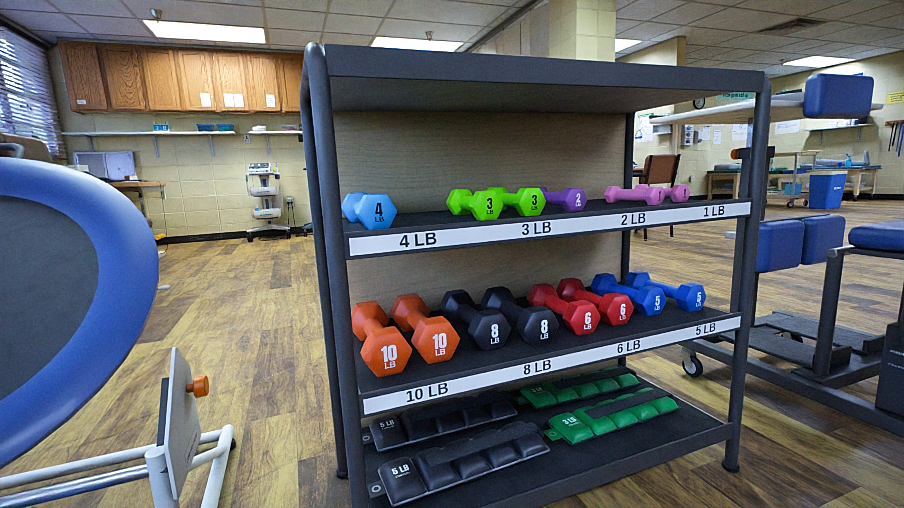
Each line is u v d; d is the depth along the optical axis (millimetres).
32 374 727
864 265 2978
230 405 1464
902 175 7188
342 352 644
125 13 4199
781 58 7229
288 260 4137
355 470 682
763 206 1508
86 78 4880
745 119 1523
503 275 1174
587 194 1231
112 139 5309
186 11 4215
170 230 5686
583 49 3529
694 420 1055
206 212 5803
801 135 8524
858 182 7262
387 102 876
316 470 1115
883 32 5976
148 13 4221
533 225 736
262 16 4426
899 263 2990
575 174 1206
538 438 942
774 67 7905
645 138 6383
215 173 5767
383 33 5103
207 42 5151
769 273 2876
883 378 1016
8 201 905
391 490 815
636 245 4120
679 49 5741
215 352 1935
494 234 712
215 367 1775
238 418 1380
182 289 3153
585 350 822
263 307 2604
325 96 579
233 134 5706
